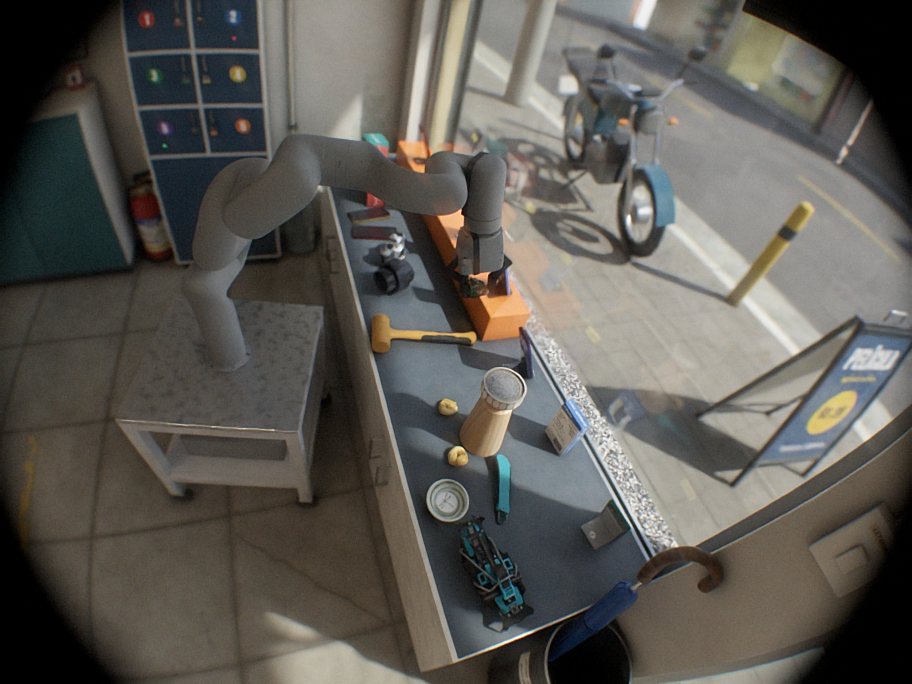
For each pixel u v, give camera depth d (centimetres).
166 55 132.2
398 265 130.5
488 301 126.3
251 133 164.3
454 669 115.8
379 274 133.9
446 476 98.0
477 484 98.1
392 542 120.7
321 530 135.8
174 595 113.0
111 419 144.2
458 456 100.3
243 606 115.8
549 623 80.4
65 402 143.6
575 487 102.4
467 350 126.1
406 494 93.3
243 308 124.3
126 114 162.3
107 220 165.8
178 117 149.4
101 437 138.8
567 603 83.6
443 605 79.4
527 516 95.1
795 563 52.6
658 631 79.5
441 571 83.7
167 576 115.9
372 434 131.3
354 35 172.5
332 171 70.0
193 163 164.5
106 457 134.7
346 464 152.9
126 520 123.2
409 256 151.7
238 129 161.2
